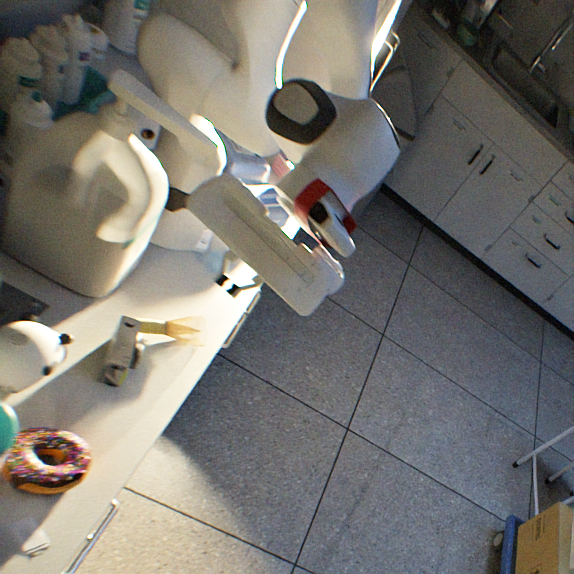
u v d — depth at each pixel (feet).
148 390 3.804
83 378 3.612
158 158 4.066
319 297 2.951
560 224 12.135
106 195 3.493
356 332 9.787
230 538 6.819
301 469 7.824
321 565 7.314
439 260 12.431
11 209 3.526
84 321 3.797
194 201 2.731
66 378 3.557
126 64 5.181
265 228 2.836
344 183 2.820
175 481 6.780
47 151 3.406
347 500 8.012
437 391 10.276
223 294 4.544
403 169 11.788
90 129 3.369
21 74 3.931
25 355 3.216
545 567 7.910
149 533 6.355
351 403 8.931
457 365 10.997
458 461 9.708
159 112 3.260
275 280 2.883
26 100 3.733
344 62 3.254
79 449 3.243
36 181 3.383
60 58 4.139
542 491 10.644
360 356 9.558
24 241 3.633
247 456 7.456
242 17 3.607
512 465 10.493
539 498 10.493
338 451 8.335
